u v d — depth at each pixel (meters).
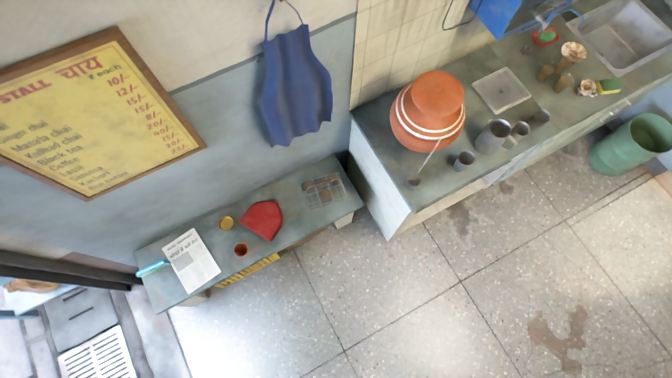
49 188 1.198
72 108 0.946
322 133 1.838
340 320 2.238
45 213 1.299
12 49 0.775
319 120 1.615
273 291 2.294
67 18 0.775
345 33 1.259
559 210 2.479
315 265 2.348
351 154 2.188
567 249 2.391
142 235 1.826
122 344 2.189
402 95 1.453
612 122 2.650
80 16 0.784
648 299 2.290
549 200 2.505
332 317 2.244
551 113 1.756
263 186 2.039
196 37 0.972
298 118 1.511
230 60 1.103
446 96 1.345
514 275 2.334
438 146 1.456
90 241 1.623
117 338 2.356
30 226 1.321
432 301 2.278
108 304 2.266
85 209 1.397
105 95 0.961
